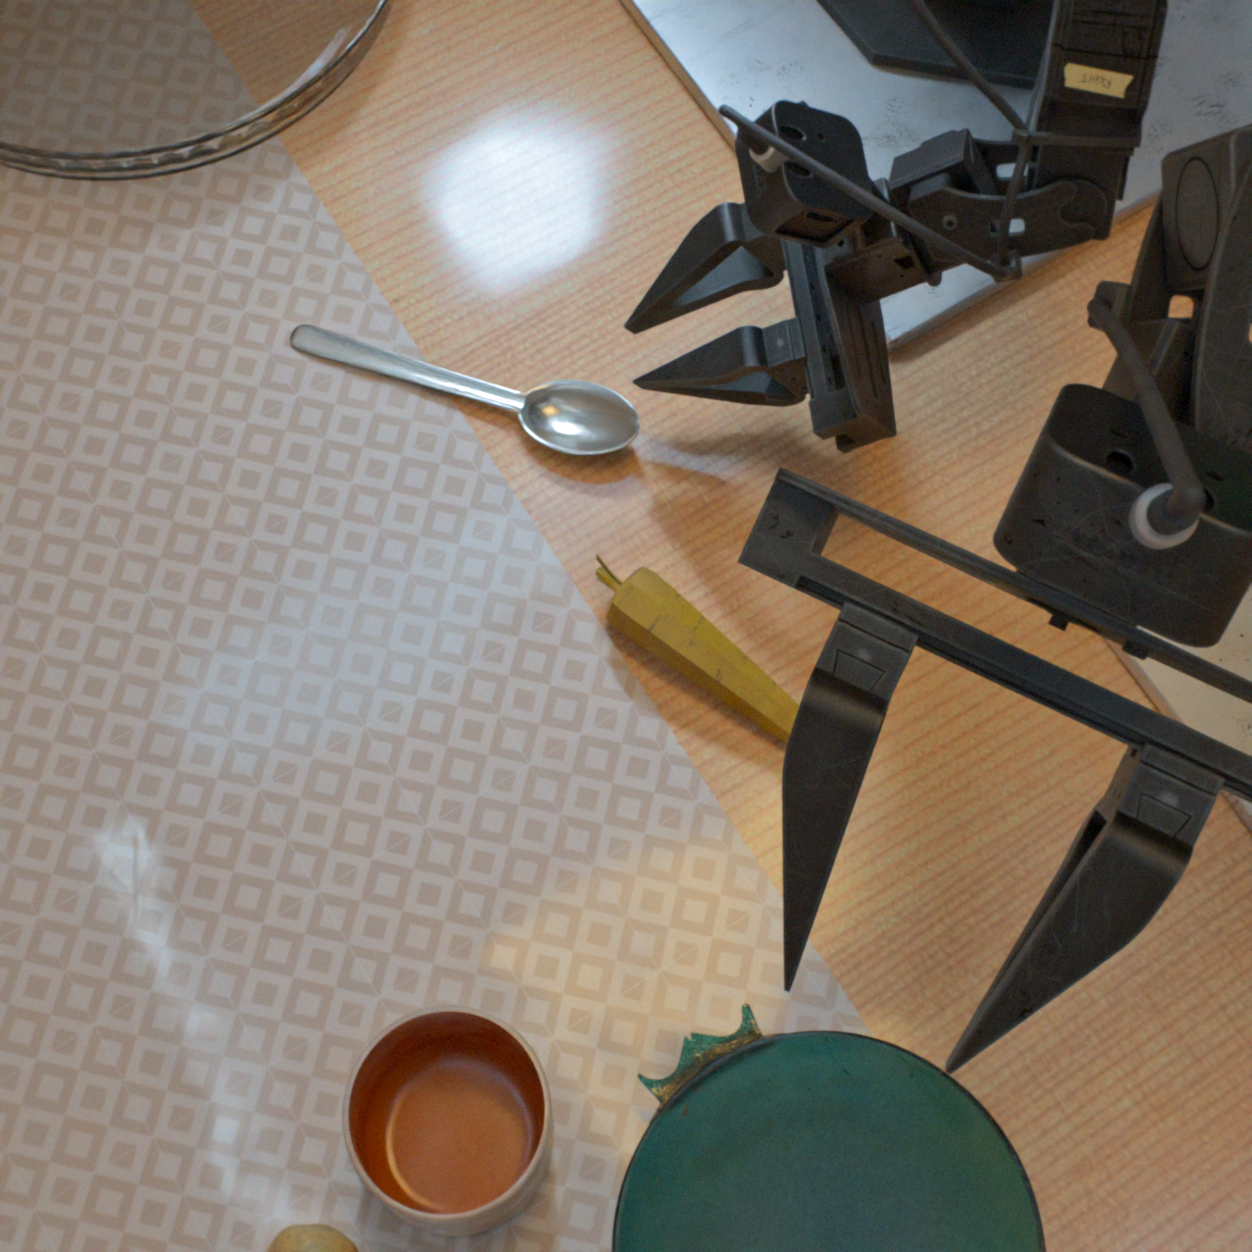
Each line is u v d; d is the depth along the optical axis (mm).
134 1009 833
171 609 900
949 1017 838
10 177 985
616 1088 824
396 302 963
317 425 936
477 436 937
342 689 887
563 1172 811
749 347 840
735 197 989
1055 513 361
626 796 871
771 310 965
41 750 874
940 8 1008
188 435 933
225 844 860
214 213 979
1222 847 867
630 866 859
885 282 837
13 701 883
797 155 701
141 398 940
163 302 960
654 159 996
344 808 867
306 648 894
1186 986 844
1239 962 848
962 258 709
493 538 916
